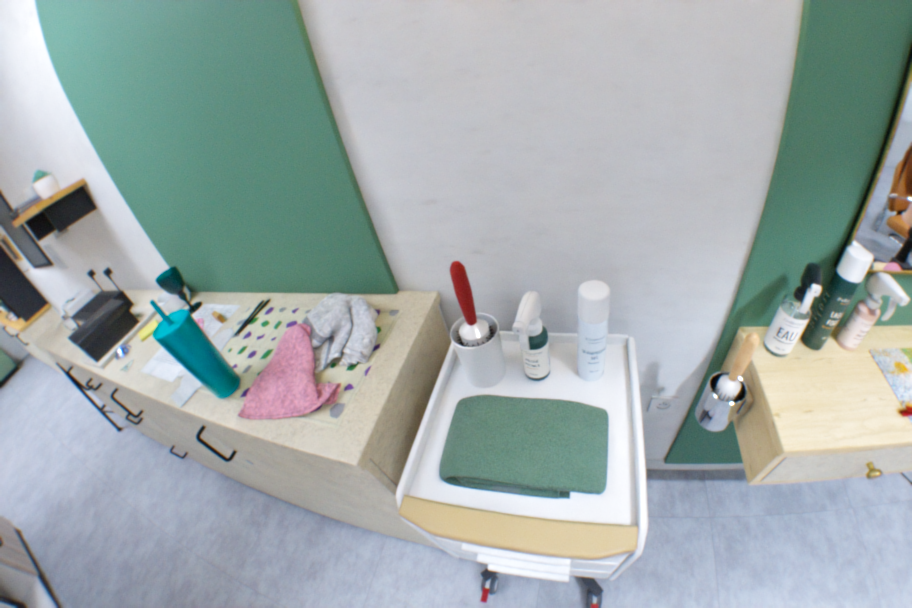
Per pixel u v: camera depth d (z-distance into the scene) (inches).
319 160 24.10
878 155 15.59
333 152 23.48
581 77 18.33
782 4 13.00
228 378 24.22
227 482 53.41
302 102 21.15
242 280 35.91
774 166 18.71
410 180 24.93
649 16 15.35
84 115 23.65
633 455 19.41
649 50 16.53
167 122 23.38
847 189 17.58
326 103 21.34
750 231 22.15
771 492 40.72
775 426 19.69
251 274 34.80
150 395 25.67
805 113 15.69
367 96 21.12
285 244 30.65
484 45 18.05
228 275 35.91
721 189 20.79
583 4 15.67
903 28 10.85
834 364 21.87
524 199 24.36
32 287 66.93
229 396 24.63
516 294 30.40
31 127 26.44
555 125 20.54
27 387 83.97
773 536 36.12
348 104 21.65
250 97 21.24
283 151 24.00
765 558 34.33
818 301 23.54
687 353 31.25
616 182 22.19
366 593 38.81
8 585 25.28
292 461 25.23
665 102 18.21
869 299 19.84
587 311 19.99
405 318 29.37
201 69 19.95
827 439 17.83
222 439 28.46
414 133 22.45
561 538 15.86
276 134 23.08
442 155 23.22
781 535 35.87
